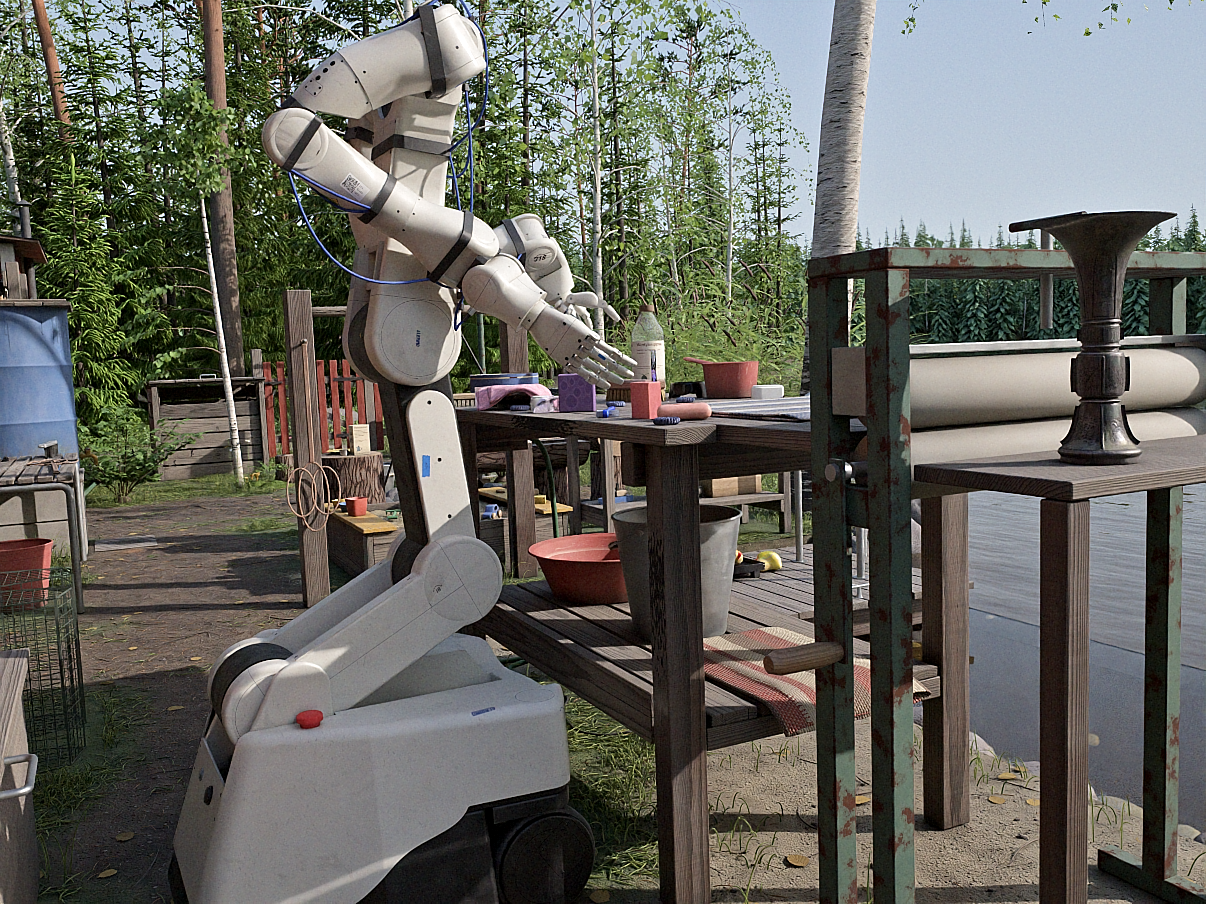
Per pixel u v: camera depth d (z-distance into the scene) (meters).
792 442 1.467
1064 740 1.081
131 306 17.144
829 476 1.297
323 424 10.300
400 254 1.681
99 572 4.902
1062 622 1.072
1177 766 1.703
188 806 1.759
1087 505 1.069
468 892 1.615
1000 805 2.085
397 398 1.743
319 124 1.480
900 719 1.274
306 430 3.969
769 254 41.328
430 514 1.770
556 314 1.640
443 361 1.728
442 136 1.730
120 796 2.294
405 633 1.727
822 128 5.359
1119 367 1.178
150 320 17.450
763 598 3.905
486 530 4.478
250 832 1.546
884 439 1.241
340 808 1.564
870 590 1.285
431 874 1.593
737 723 1.753
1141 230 1.145
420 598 1.735
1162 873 1.709
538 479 5.782
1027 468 1.172
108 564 5.094
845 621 1.306
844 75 5.224
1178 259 1.447
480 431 2.730
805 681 1.829
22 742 1.720
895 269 1.222
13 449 5.192
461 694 1.730
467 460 2.661
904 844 1.291
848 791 1.391
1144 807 1.730
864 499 1.283
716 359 11.289
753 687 1.828
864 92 5.286
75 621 2.757
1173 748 1.696
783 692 1.788
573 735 2.549
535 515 4.577
